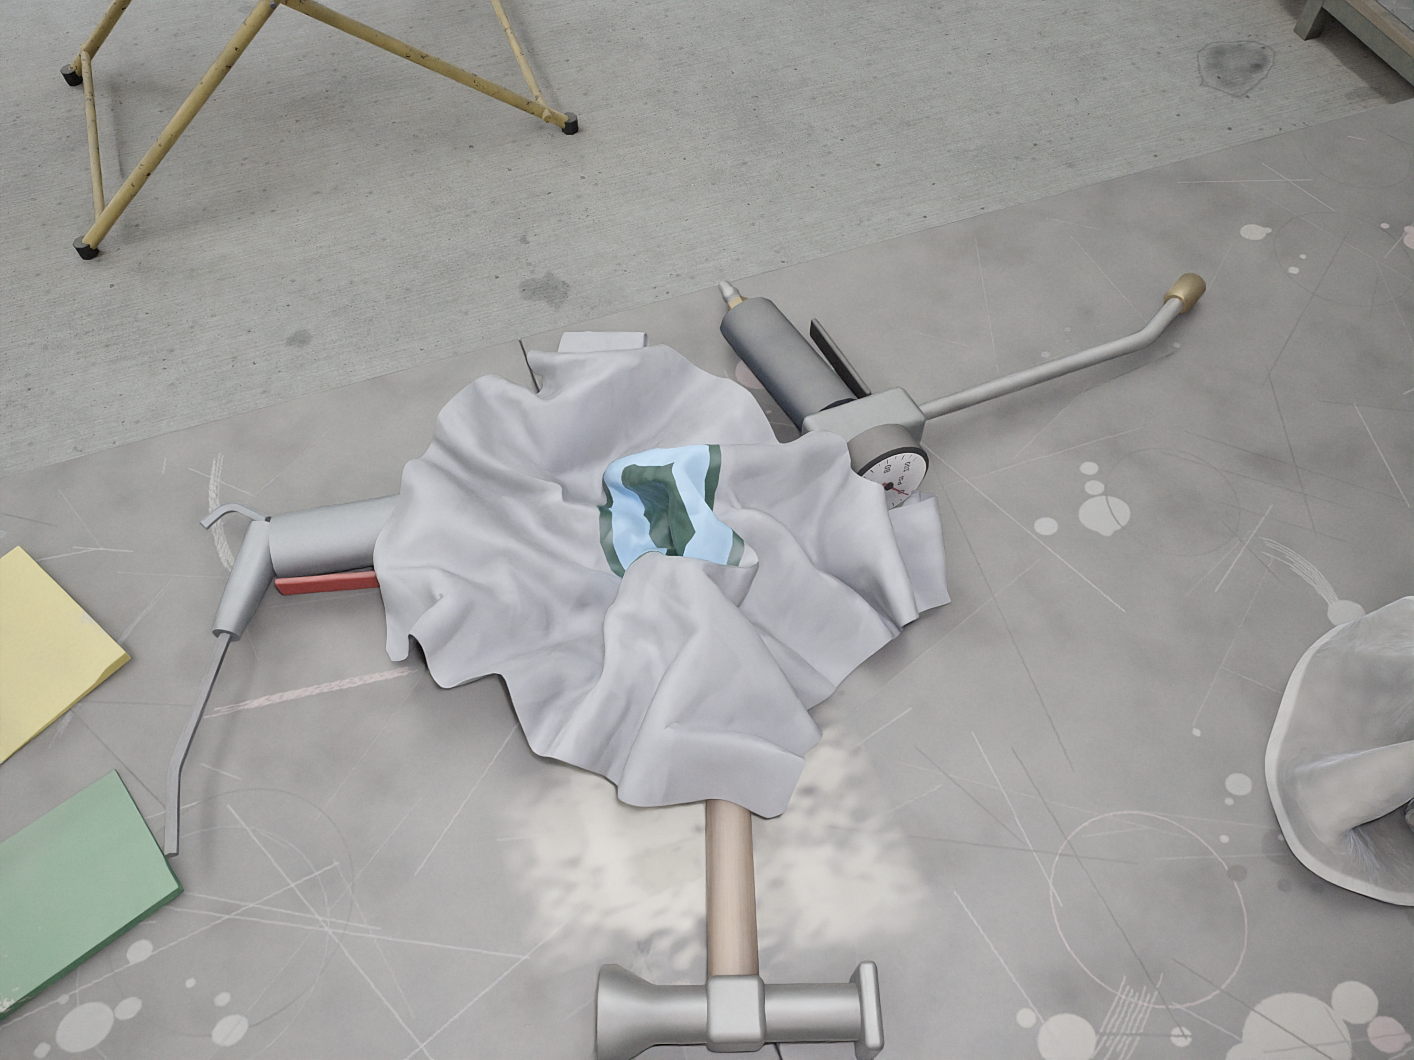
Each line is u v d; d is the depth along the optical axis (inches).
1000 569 23.08
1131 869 19.69
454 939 19.15
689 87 88.55
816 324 25.69
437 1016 18.48
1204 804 20.32
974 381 25.85
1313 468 24.40
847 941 19.07
